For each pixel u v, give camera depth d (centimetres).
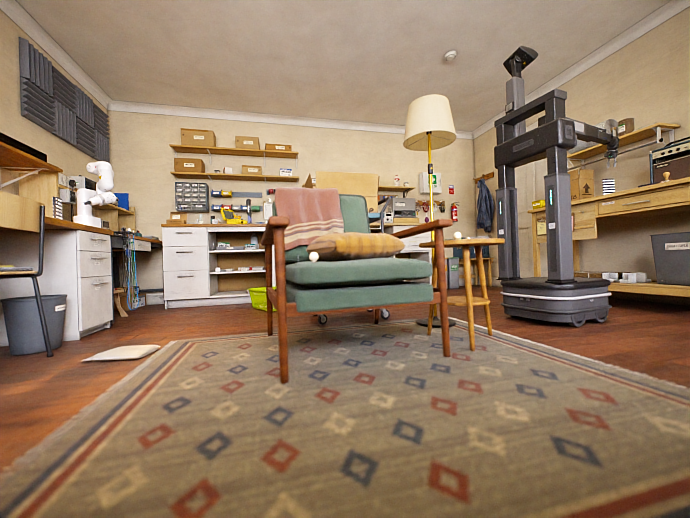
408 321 206.7
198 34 249.6
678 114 236.2
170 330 206.1
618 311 219.8
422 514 50.4
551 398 89.4
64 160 271.4
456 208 450.4
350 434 74.3
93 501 55.7
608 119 284.3
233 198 381.0
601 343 143.6
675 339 146.4
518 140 196.1
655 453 63.7
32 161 197.3
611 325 178.4
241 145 365.9
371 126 425.5
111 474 62.9
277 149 376.9
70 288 186.6
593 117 297.3
